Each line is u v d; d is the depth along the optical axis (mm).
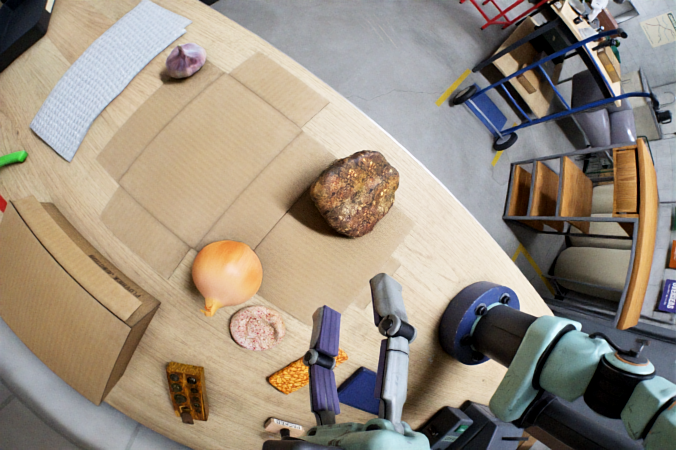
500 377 469
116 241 244
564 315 1801
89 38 189
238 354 298
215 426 280
